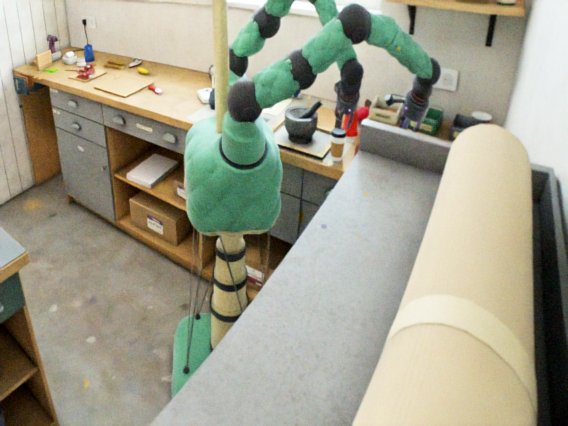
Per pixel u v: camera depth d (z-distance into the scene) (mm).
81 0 3445
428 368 233
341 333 386
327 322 401
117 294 2523
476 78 1575
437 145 569
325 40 1113
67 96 2936
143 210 2792
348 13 1069
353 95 1329
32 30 3428
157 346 2164
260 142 1300
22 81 3119
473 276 282
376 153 650
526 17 1388
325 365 360
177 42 2833
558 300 327
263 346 392
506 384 221
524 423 211
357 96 1360
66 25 3659
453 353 235
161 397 1905
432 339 250
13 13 3274
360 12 1054
